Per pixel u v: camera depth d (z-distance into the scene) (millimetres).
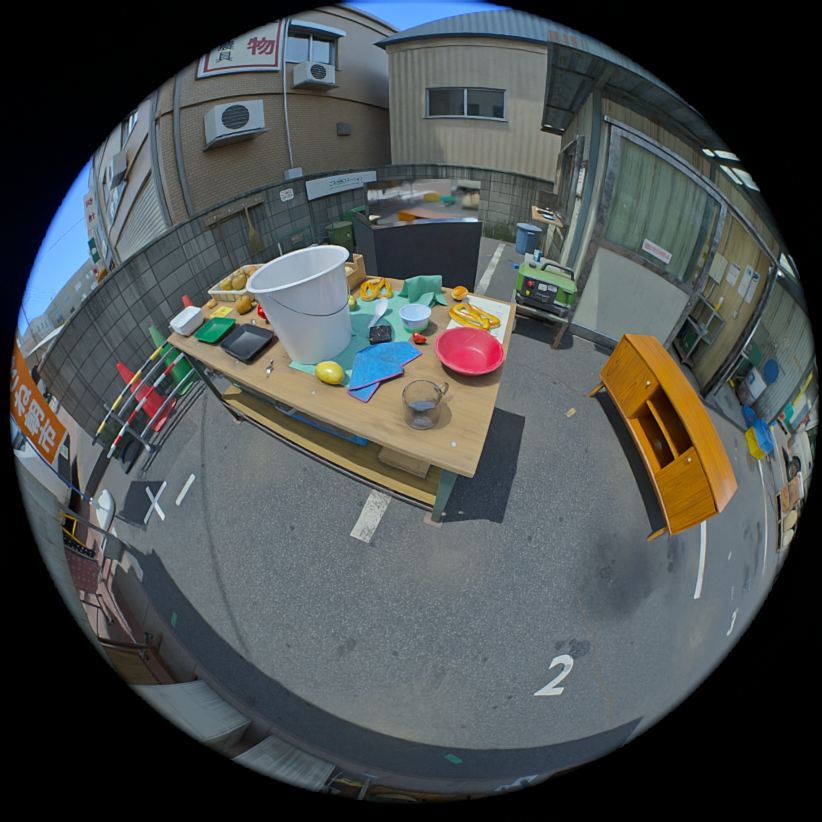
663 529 797
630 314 1588
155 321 1451
